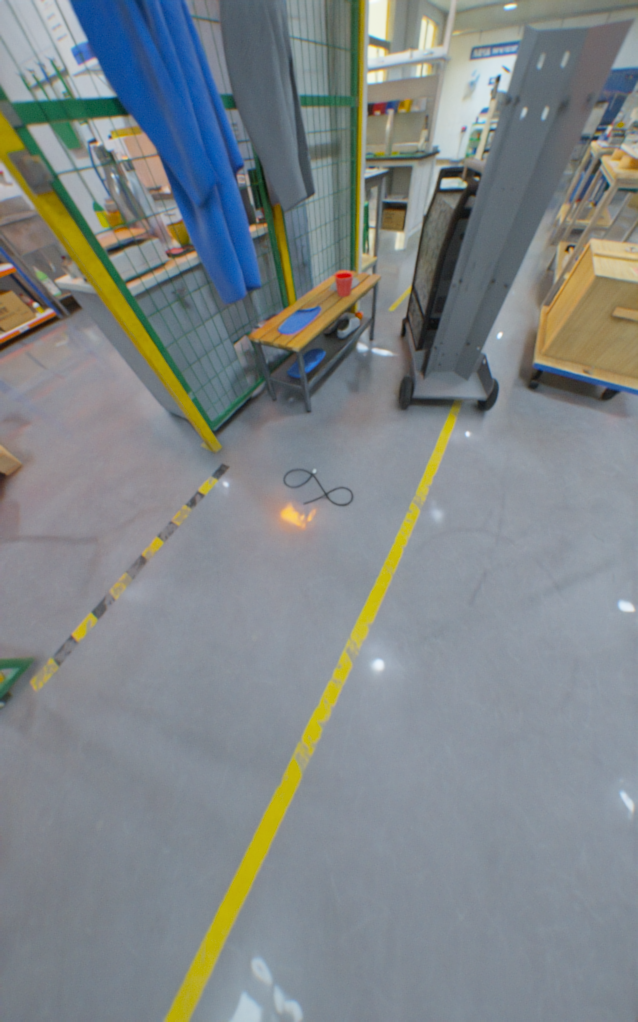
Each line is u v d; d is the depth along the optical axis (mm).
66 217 549
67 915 552
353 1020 459
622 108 5617
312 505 1148
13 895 571
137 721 763
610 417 1321
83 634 910
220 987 490
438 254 1040
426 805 628
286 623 899
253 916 543
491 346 1745
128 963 511
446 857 575
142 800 663
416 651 825
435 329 1288
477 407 1416
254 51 650
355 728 728
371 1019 458
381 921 528
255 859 594
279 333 1179
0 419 1706
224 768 694
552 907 518
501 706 728
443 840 591
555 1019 440
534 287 2263
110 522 1170
